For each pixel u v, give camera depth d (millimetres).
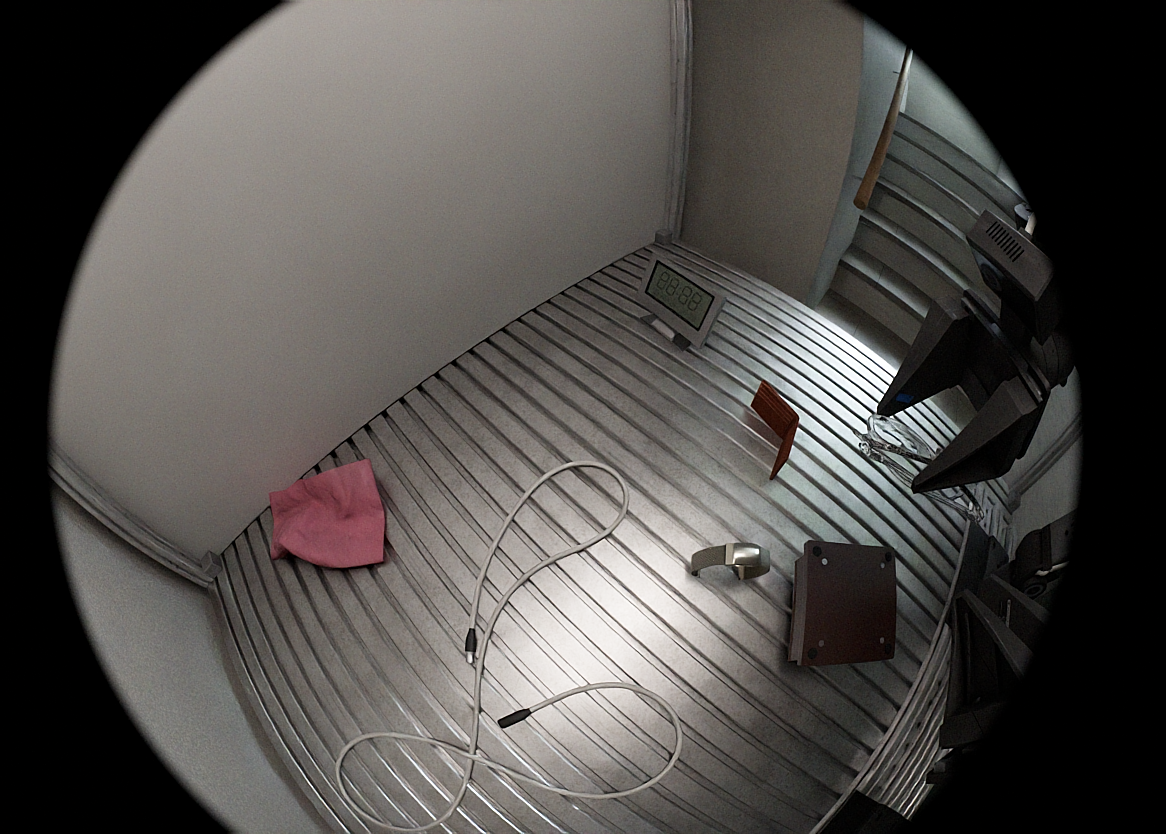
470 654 357
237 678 349
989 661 73
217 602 379
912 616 318
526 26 281
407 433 528
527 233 544
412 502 468
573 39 330
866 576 308
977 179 855
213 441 350
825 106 556
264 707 303
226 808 119
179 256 206
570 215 577
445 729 315
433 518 468
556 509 454
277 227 284
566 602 393
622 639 366
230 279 274
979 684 73
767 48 522
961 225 998
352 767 275
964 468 148
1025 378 90
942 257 1097
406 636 374
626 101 470
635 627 372
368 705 325
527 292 626
